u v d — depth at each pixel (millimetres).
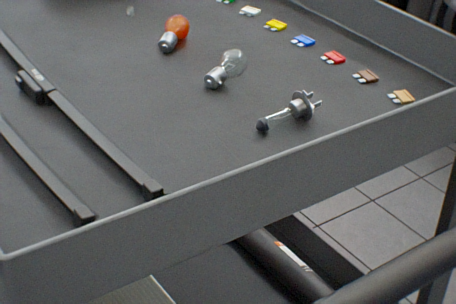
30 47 671
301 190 476
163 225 413
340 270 881
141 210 396
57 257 376
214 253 928
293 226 942
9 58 650
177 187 487
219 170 506
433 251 386
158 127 553
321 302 352
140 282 847
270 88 614
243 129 555
